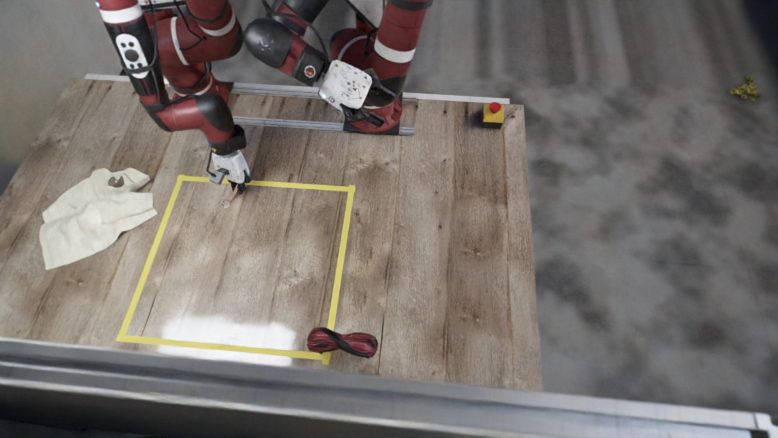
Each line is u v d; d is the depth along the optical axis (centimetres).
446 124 168.7
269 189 156.5
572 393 205.3
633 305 224.2
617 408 45.3
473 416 45.2
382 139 165.9
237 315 135.2
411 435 50.8
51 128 171.6
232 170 143.6
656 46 311.0
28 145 229.9
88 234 147.0
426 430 45.1
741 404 201.7
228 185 157.6
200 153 164.5
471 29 322.9
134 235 148.9
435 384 46.7
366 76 109.3
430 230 147.6
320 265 142.5
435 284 138.7
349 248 145.1
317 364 127.9
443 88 296.3
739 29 317.4
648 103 286.6
